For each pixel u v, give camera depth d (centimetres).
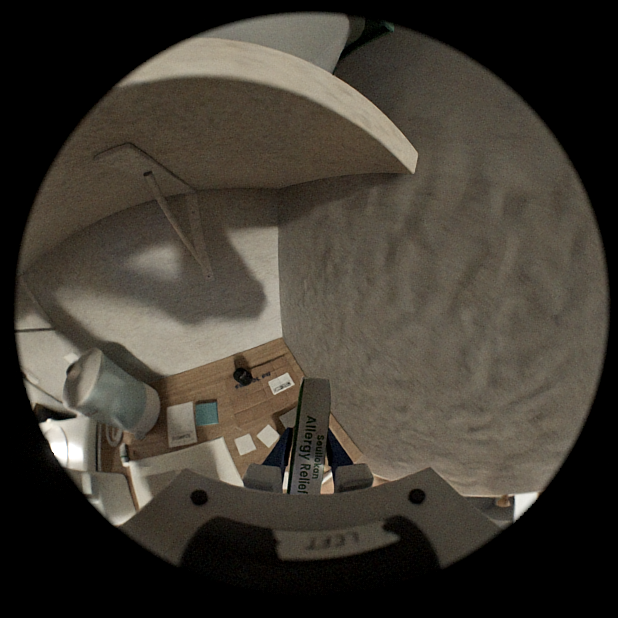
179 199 15.0
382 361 15.0
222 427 26.7
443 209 6.0
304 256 23.6
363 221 12.0
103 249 8.8
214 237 23.4
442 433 8.3
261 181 16.1
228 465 19.0
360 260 14.0
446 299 7.8
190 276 24.6
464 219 5.1
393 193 8.4
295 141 5.1
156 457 12.3
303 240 22.3
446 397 8.3
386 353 14.2
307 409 7.0
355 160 6.9
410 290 10.3
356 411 22.9
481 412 5.1
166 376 32.6
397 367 13.2
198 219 19.1
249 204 23.3
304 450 5.6
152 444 14.5
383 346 14.4
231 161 7.3
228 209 21.7
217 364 42.0
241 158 7.0
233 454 21.7
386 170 7.2
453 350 7.8
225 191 19.1
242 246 28.2
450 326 7.8
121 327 17.1
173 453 15.8
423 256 8.5
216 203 19.6
